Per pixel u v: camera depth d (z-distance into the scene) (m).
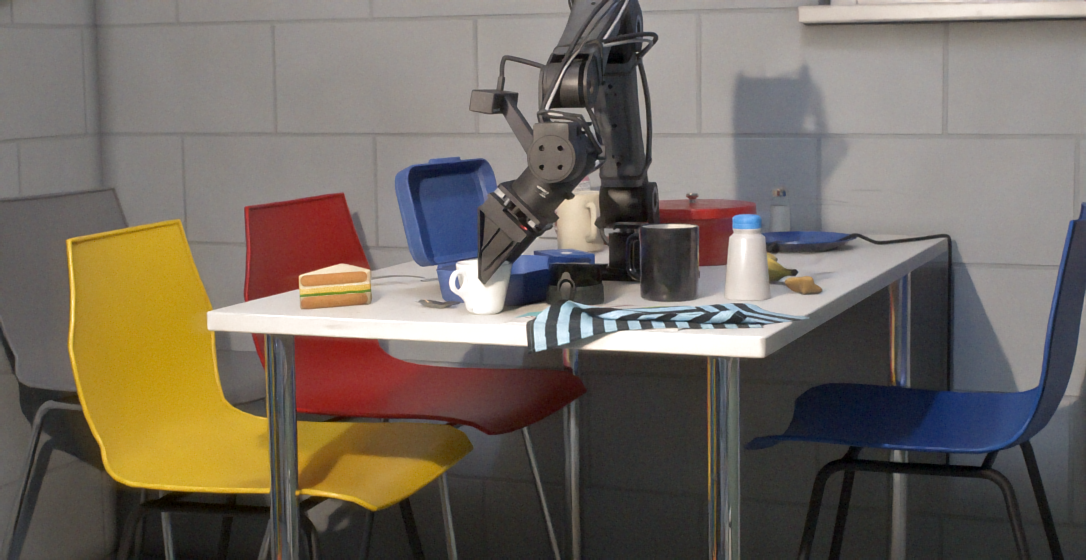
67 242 2.612
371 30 3.626
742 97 3.353
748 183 3.367
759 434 3.416
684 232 2.399
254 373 3.526
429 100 3.595
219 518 3.899
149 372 2.827
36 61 3.691
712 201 2.908
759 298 2.410
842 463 2.811
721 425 2.186
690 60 3.382
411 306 2.406
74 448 3.848
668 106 3.409
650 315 2.215
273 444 2.429
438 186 2.550
